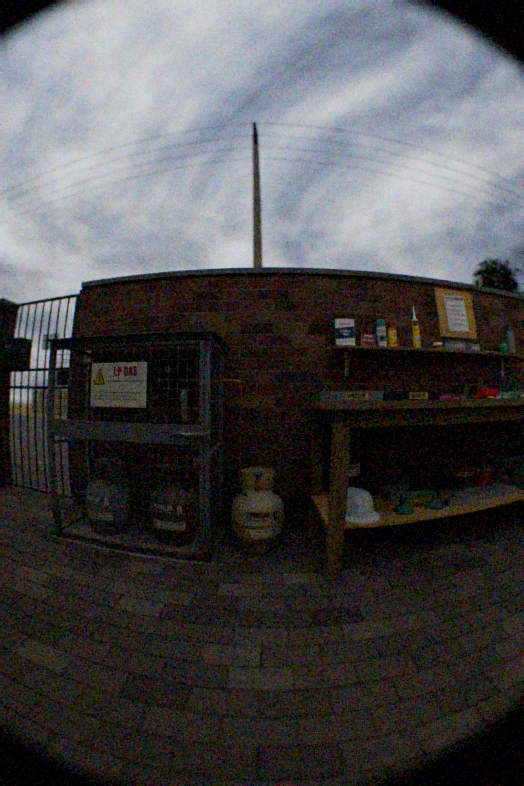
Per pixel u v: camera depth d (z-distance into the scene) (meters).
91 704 0.405
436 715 0.320
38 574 0.989
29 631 0.617
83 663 0.558
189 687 0.545
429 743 0.238
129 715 0.402
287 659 0.673
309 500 1.768
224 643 0.759
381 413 1.212
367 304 1.908
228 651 0.718
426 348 1.694
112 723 0.362
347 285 1.926
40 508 1.787
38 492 2.125
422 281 1.870
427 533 1.487
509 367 1.793
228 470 1.898
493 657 0.434
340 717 0.409
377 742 0.296
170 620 0.866
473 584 0.864
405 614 0.814
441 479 1.787
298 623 0.862
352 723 0.380
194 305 1.987
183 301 1.994
